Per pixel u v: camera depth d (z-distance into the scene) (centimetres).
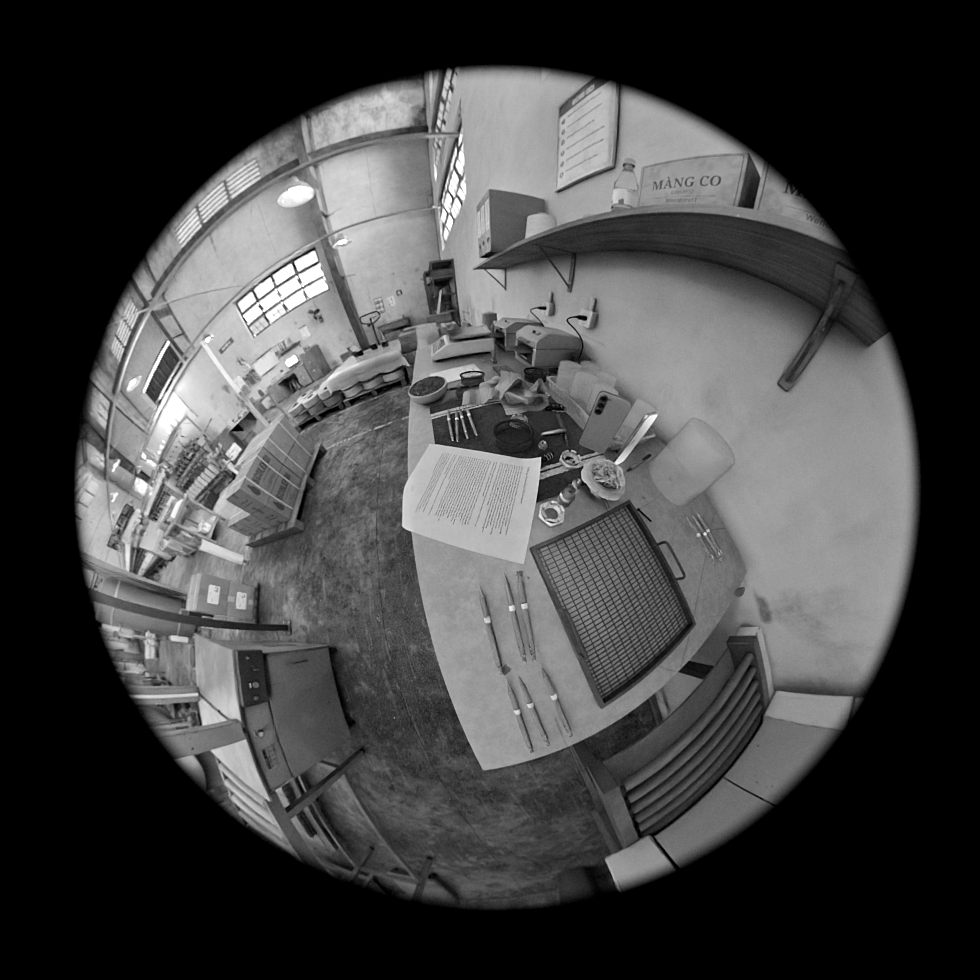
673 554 22.3
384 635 75.2
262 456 77.6
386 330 359.3
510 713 14.5
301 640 61.1
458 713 14.4
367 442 164.0
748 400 15.8
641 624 20.0
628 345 42.2
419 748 35.9
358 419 192.0
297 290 157.6
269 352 227.1
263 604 66.2
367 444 162.2
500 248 42.9
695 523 28.8
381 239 161.9
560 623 22.1
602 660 18.1
